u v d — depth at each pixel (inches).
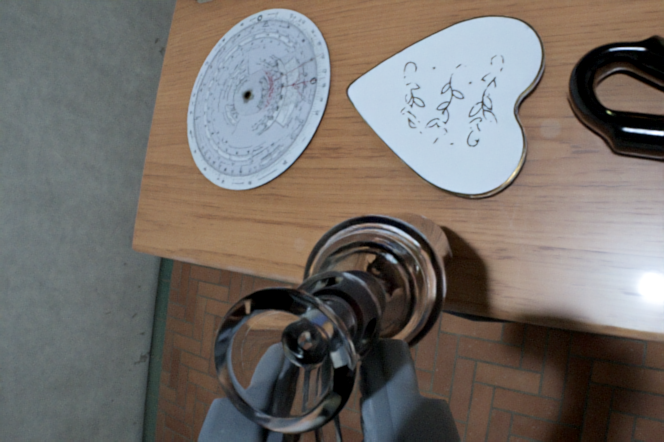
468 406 44.76
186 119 16.34
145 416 71.22
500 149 9.94
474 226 10.36
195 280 67.98
